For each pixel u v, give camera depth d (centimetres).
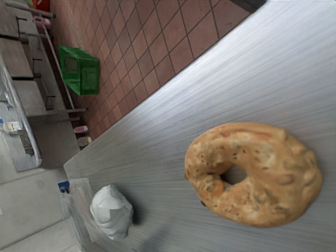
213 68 13.5
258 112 12.0
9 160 226.9
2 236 212.9
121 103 173.1
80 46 204.9
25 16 263.3
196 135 16.7
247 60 11.7
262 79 11.3
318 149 10.3
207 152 13.0
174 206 22.7
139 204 30.4
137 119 23.3
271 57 10.7
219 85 13.5
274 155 9.9
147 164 24.7
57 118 270.3
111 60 164.1
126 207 30.0
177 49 106.3
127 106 166.5
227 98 13.4
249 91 12.1
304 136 10.6
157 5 108.4
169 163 20.9
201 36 93.0
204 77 14.3
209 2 85.8
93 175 46.1
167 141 20.1
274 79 10.9
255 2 50.6
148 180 25.7
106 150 34.4
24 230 226.4
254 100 12.0
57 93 275.3
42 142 253.2
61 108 276.0
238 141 11.1
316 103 9.9
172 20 103.4
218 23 85.2
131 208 31.3
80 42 201.9
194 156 14.4
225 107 13.7
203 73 14.2
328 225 11.1
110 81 176.6
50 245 168.7
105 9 148.7
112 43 155.0
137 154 25.9
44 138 255.5
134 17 125.8
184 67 106.3
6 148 226.7
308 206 10.6
